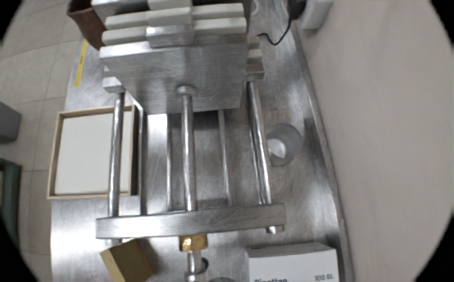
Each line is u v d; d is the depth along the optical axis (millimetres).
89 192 478
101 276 432
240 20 291
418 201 237
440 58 189
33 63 1709
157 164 503
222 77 351
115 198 309
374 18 286
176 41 267
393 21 251
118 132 343
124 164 498
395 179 279
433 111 210
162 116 544
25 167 1399
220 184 488
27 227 1258
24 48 1776
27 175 1380
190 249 274
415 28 217
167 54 284
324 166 463
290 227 471
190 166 323
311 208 484
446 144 194
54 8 1945
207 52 289
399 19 240
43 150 1444
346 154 406
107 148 510
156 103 416
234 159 507
